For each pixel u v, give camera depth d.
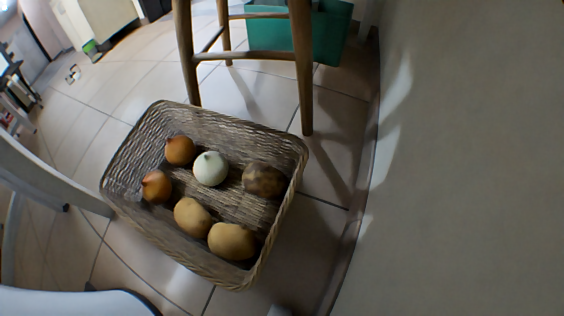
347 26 0.418
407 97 0.230
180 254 0.227
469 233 0.067
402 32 0.284
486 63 0.064
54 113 0.612
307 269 0.310
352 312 0.160
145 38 0.828
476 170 0.076
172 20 0.927
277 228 0.226
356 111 0.475
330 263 0.313
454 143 0.107
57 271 0.243
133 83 0.589
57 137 0.501
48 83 1.017
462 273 0.058
